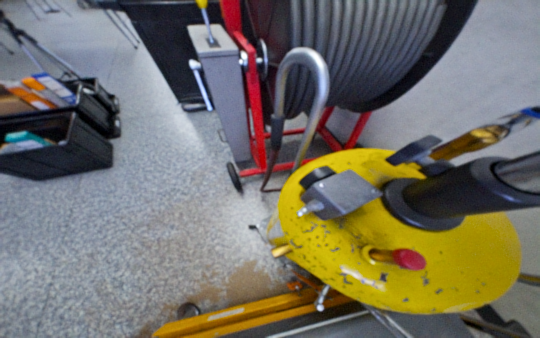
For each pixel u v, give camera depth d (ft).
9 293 2.344
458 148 0.576
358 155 0.773
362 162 0.731
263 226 2.591
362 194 0.463
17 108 3.022
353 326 0.975
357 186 0.478
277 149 1.266
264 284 2.462
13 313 2.223
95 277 2.472
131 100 5.104
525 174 0.312
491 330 0.956
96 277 2.472
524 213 1.616
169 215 3.039
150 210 3.087
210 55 1.371
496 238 0.554
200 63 1.527
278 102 0.880
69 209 3.068
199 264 2.595
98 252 2.666
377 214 0.563
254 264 2.610
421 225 0.506
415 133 2.283
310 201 0.520
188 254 2.674
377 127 2.803
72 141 2.818
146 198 3.225
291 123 4.616
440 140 0.445
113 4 2.502
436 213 0.473
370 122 2.898
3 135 3.112
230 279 2.490
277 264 2.616
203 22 2.926
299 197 0.665
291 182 0.784
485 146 0.530
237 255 2.679
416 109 2.173
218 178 3.523
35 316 2.210
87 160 3.177
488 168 0.361
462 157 1.906
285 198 0.743
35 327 2.149
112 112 4.597
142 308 2.278
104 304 2.295
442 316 1.000
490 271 0.504
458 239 0.524
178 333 1.689
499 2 1.357
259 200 3.246
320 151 4.027
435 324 0.976
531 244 1.642
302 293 1.893
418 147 0.437
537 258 1.637
